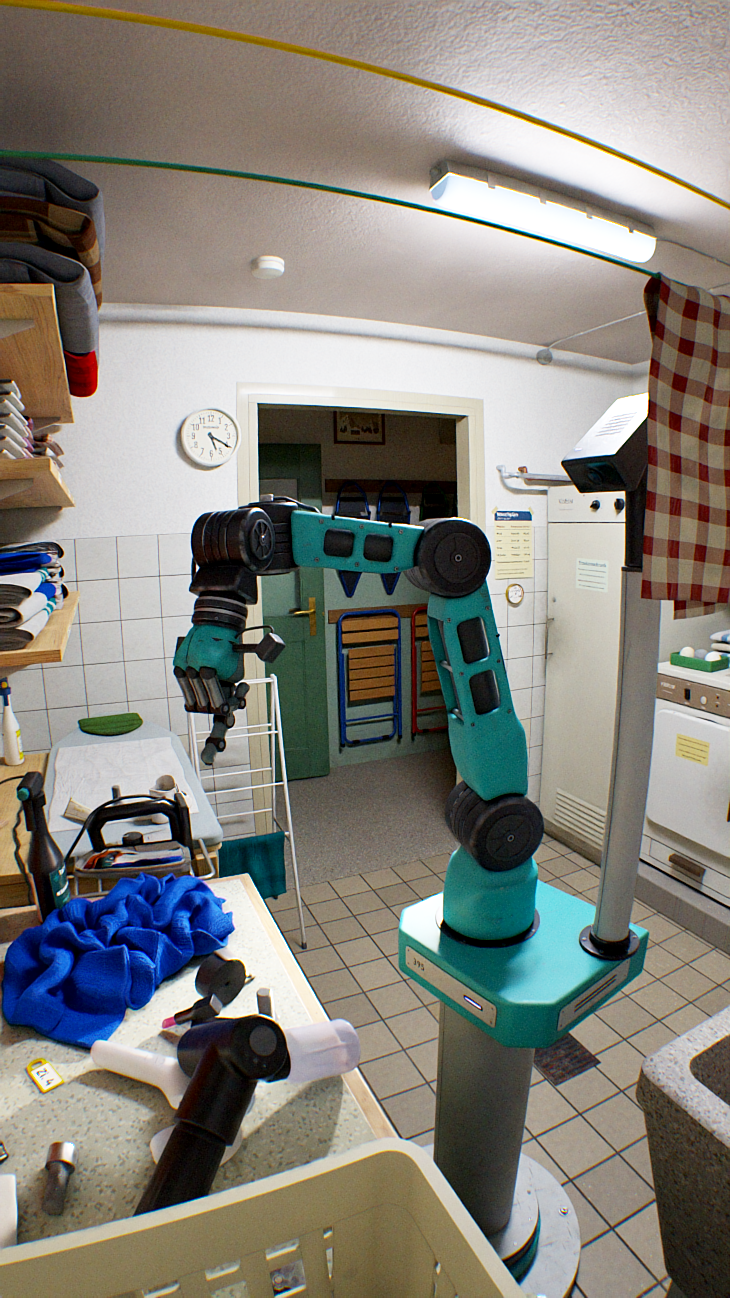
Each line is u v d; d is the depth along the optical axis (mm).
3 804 1442
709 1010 1726
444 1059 960
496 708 855
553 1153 1291
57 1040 676
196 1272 283
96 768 1654
